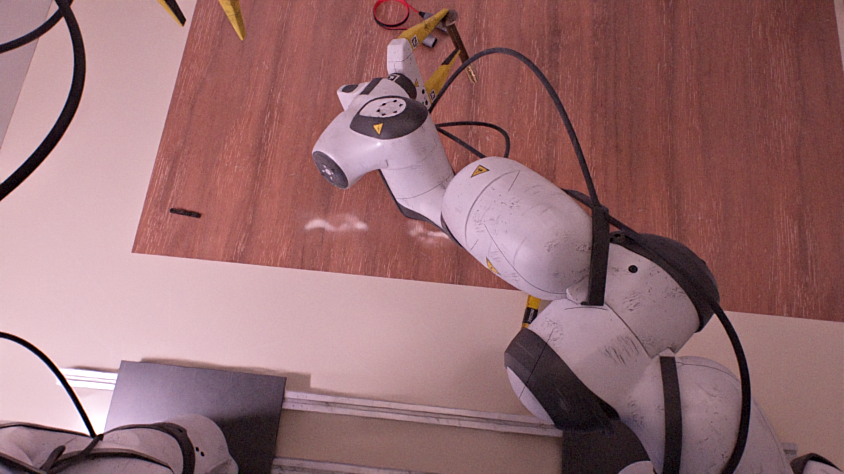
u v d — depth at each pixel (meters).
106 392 0.998
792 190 1.115
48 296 1.048
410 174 0.769
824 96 1.176
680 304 0.500
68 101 0.314
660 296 0.499
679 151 1.138
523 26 1.224
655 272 0.507
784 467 0.479
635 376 0.488
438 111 1.163
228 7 0.628
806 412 0.993
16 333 1.028
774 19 1.232
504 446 0.975
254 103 1.167
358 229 1.088
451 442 0.976
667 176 1.122
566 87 1.180
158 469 0.611
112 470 0.585
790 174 1.125
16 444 0.544
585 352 0.488
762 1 1.245
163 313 1.040
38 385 1.001
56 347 1.021
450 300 1.049
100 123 1.153
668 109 1.166
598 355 0.487
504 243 0.516
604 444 0.942
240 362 1.014
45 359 0.605
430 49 1.206
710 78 1.188
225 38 1.212
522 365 0.502
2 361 1.013
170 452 0.771
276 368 1.012
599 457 0.936
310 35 1.215
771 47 1.211
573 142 0.530
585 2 1.243
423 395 0.999
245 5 1.237
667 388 0.464
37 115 1.158
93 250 1.074
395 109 0.747
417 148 0.747
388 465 0.965
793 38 1.218
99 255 1.071
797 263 1.071
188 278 1.059
